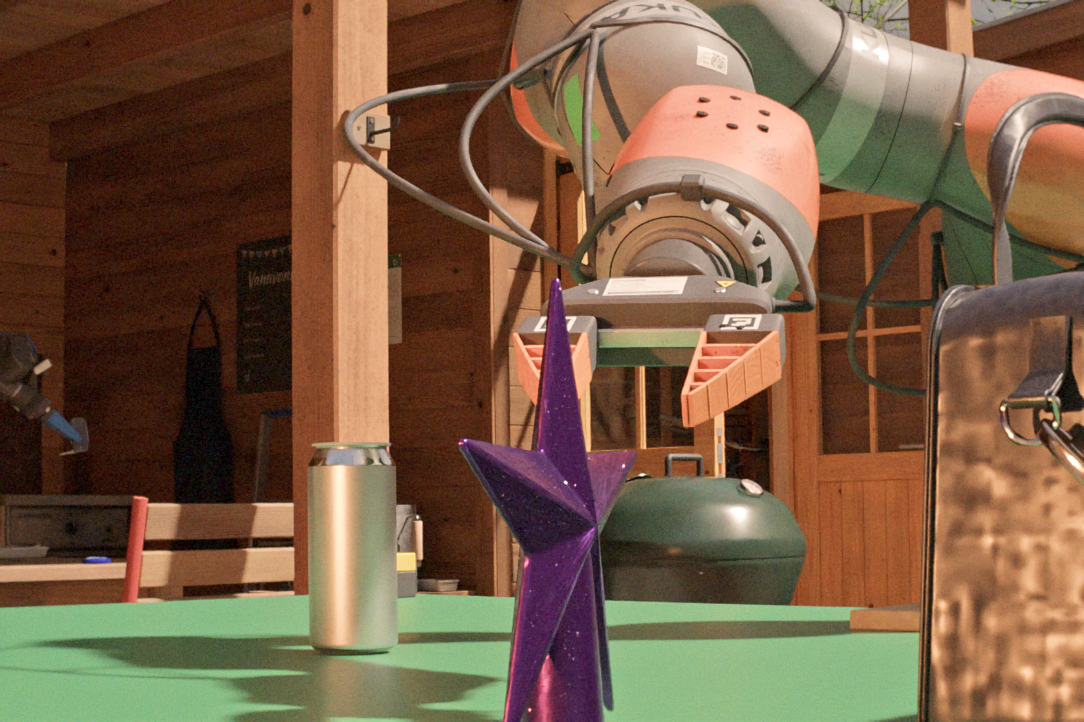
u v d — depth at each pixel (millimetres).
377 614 1359
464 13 5822
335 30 3110
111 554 6849
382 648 1363
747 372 882
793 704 980
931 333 704
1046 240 1490
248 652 1390
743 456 10119
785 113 1113
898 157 1473
